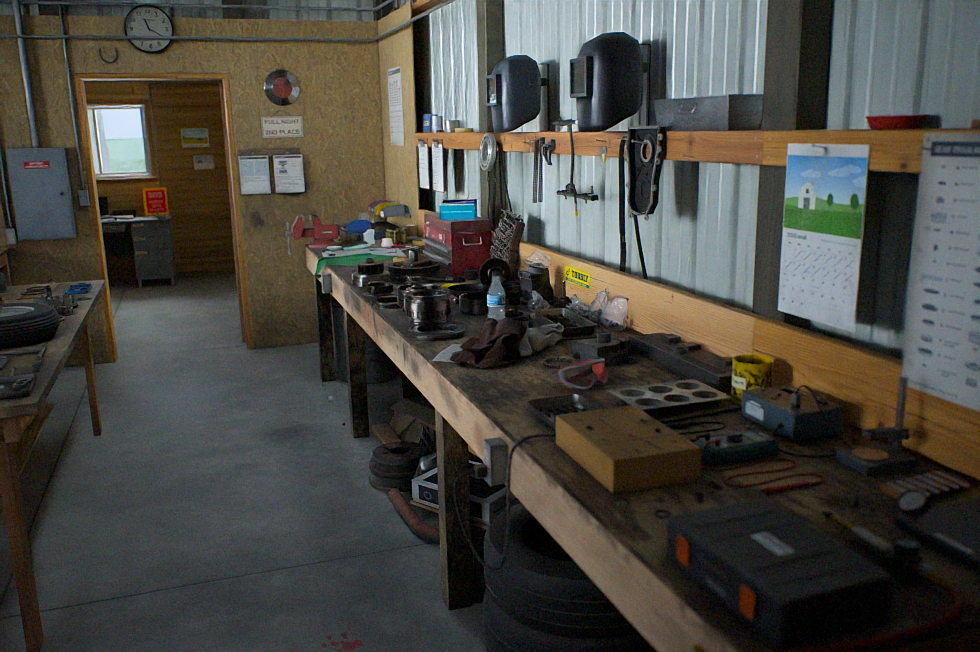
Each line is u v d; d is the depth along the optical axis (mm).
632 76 2907
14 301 4230
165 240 9453
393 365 5817
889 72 2030
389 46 6194
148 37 5961
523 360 2727
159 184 9941
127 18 5929
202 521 3744
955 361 1755
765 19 2437
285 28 6292
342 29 6421
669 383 2350
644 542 1523
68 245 6132
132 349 6783
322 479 4167
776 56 2256
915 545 1395
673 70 2920
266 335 6718
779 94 2258
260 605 3068
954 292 1741
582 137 3318
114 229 9264
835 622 1225
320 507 3857
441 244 4424
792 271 2204
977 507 1586
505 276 3913
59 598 3145
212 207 10181
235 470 4302
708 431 2062
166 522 3742
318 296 5649
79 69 5922
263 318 6683
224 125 6495
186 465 4381
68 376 6058
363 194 6729
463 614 2983
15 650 2832
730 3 2588
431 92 5767
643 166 2865
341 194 6675
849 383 2058
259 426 4939
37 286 4523
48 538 3617
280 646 2821
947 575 1390
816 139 2087
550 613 2458
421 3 5429
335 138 6571
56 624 2977
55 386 5822
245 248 6528
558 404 2267
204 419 5081
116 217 9294
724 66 2642
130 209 9898
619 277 3135
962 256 1715
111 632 2922
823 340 2133
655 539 1533
